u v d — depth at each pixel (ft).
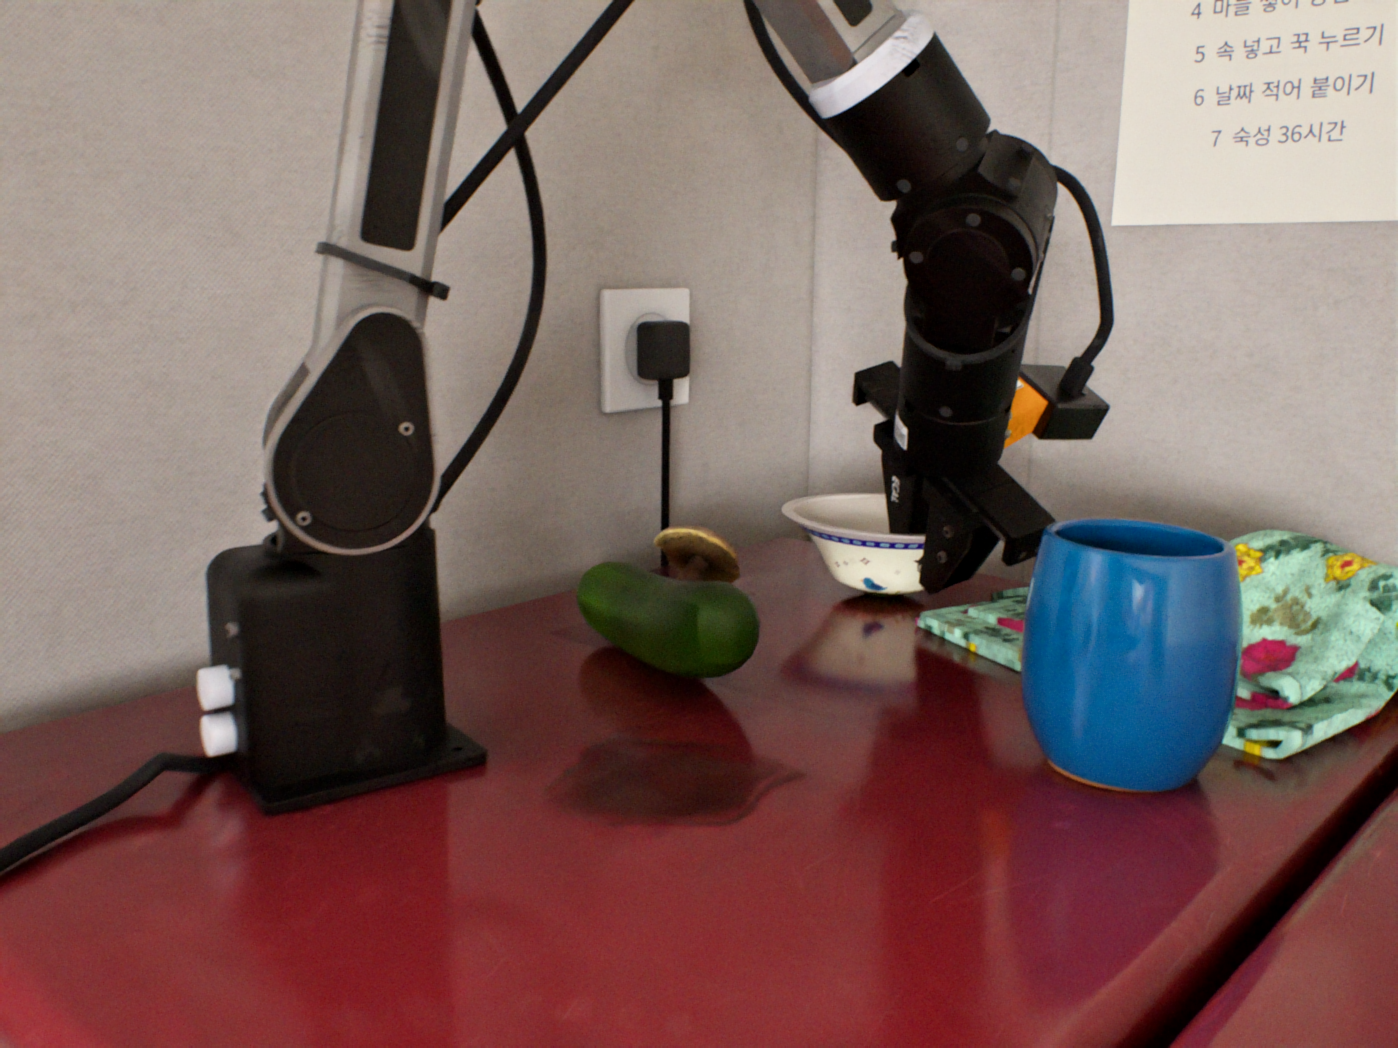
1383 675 1.823
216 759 1.624
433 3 1.460
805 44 1.699
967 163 1.739
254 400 2.176
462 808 1.511
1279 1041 1.064
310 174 2.192
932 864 1.375
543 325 2.638
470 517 2.568
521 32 2.485
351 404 1.459
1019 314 1.897
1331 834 1.541
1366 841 1.444
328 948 1.201
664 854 1.396
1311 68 2.426
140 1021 1.084
